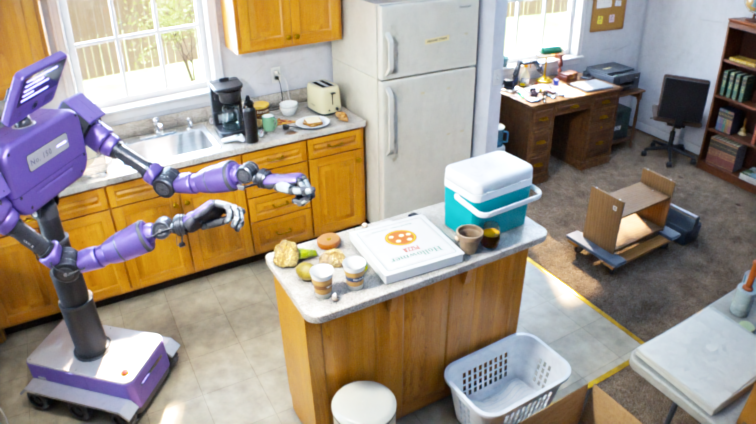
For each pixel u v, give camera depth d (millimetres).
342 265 2367
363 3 3547
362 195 4137
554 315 3470
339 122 3834
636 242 4167
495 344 2875
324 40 3797
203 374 3086
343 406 2314
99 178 3170
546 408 2076
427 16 3555
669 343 2108
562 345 3235
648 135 6023
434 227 2550
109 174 3213
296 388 2680
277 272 2348
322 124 3805
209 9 3612
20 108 2074
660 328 3328
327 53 4180
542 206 4674
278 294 2496
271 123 3696
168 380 3043
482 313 2769
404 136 3876
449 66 3805
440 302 2578
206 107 3890
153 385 2858
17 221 2115
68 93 3392
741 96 4710
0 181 2014
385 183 3970
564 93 4858
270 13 3517
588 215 3889
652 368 2045
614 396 2889
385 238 2477
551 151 5543
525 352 2955
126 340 2912
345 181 4013
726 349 2059
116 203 3272
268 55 3967
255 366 3142
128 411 2658
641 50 5865
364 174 4188
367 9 3522
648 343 2115
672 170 5252
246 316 3520
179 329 3413
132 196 3305
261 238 3885
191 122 3883
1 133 2159
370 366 2541
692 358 2030
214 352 3239
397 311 2464
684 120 5065
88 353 2765
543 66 5267
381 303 2395
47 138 2262
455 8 3628
